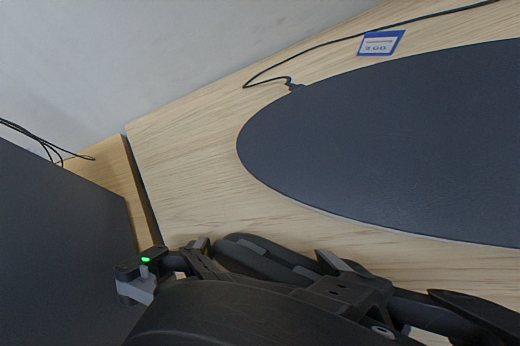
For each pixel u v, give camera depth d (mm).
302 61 233
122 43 263
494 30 149
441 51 137
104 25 244
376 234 129
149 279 107
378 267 121
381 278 83
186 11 230
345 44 213
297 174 147
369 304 67
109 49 270
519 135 100
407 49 176
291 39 257
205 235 191
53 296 117
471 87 119
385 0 220
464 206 98
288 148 161
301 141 158
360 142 136
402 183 114
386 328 59
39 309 106
